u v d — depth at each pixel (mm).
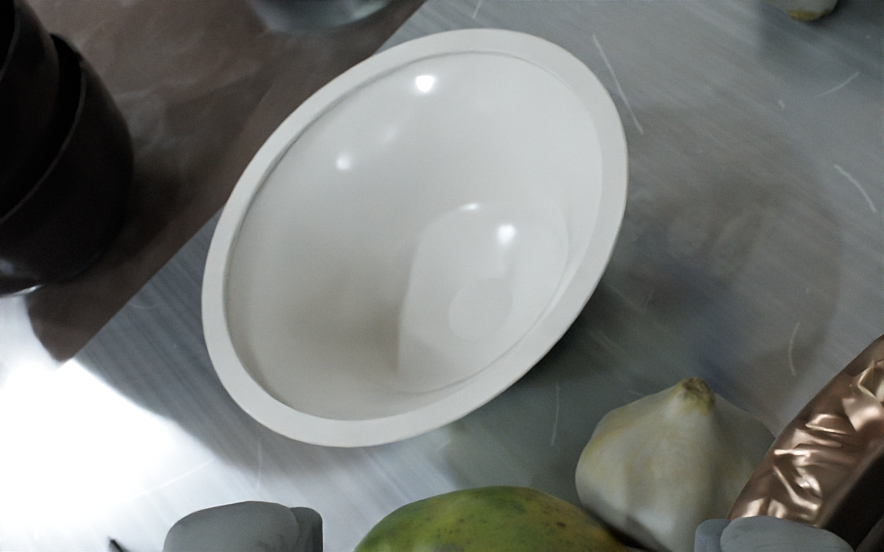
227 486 471
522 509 354
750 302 417
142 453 496
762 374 404
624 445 365
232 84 671
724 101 457
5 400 635
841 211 418
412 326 460
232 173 641
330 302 456
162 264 632
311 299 452
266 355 431
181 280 529
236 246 453
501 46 438
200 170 652
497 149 451
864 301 401
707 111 458
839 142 430
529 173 447
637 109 472
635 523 360
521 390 438
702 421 360
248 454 474
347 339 452
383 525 361
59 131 595
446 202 468
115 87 711
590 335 436
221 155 650
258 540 131
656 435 363
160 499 482
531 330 395
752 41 464
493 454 431
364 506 443
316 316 450
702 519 355
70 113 604
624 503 360
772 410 397
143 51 715
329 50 652
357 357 447
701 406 361
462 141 456
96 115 605
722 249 430
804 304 409
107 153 610
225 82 674
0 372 645
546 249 448
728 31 470
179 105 681
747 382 405
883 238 408
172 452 490
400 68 457
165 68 701
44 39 592
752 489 166
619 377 424
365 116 461
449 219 469
